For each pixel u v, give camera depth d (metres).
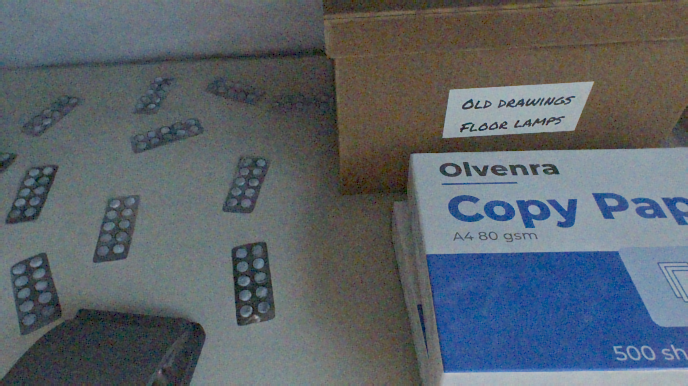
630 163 0.427
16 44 0.807
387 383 0.399
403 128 0.485
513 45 0.415
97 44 0.812
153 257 0.499
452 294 0.338
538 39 0.412
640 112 0.486
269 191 0.562
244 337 0.432
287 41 0.819
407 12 0.389
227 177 0.581
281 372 0.408
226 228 0.524
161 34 0.802
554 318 0.323
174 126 0.645
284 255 0.495
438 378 0.317
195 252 0.502
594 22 0.404
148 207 0.550
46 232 0.528
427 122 0.481
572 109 0.478
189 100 0.699
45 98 0.715
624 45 0.429
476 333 0.317
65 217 0.543
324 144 0.619
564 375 0.301
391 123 0.479
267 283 0.471
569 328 0.317
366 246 0.500
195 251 0.503
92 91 0.724
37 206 0.555
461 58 0.430
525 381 0.308
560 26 0.405
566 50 0.430
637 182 0.410
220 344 0.428
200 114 0.674
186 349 0.404
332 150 0.610
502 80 0.449
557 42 0.415
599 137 0.507
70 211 0.550
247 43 0.819
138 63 0.809
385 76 0.440
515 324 0.321
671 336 0.311
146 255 0.501
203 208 0.546
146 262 0.495
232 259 0.493
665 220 0.379
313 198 0.551
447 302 0.334
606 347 0.307
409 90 0.452
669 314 0.322
